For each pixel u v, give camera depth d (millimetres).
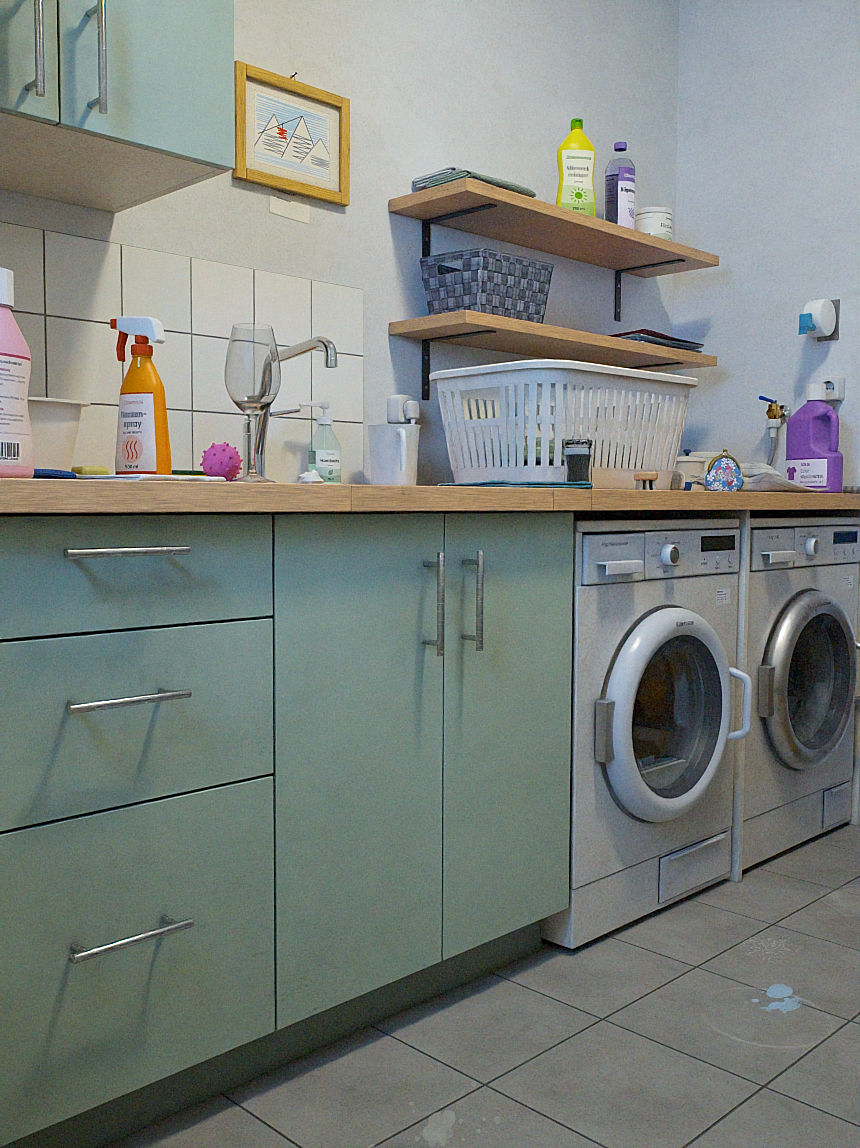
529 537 1957
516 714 1955
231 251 2211
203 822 1495
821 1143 1502
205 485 1424
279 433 2308
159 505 1378
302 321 2337
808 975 2037
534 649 1982
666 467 2480
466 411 2504
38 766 1323
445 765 1831
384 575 1711
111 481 1330
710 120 3236
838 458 2834
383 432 2324
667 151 3288
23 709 1306
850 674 2838
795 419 2906
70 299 1965
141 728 1420
